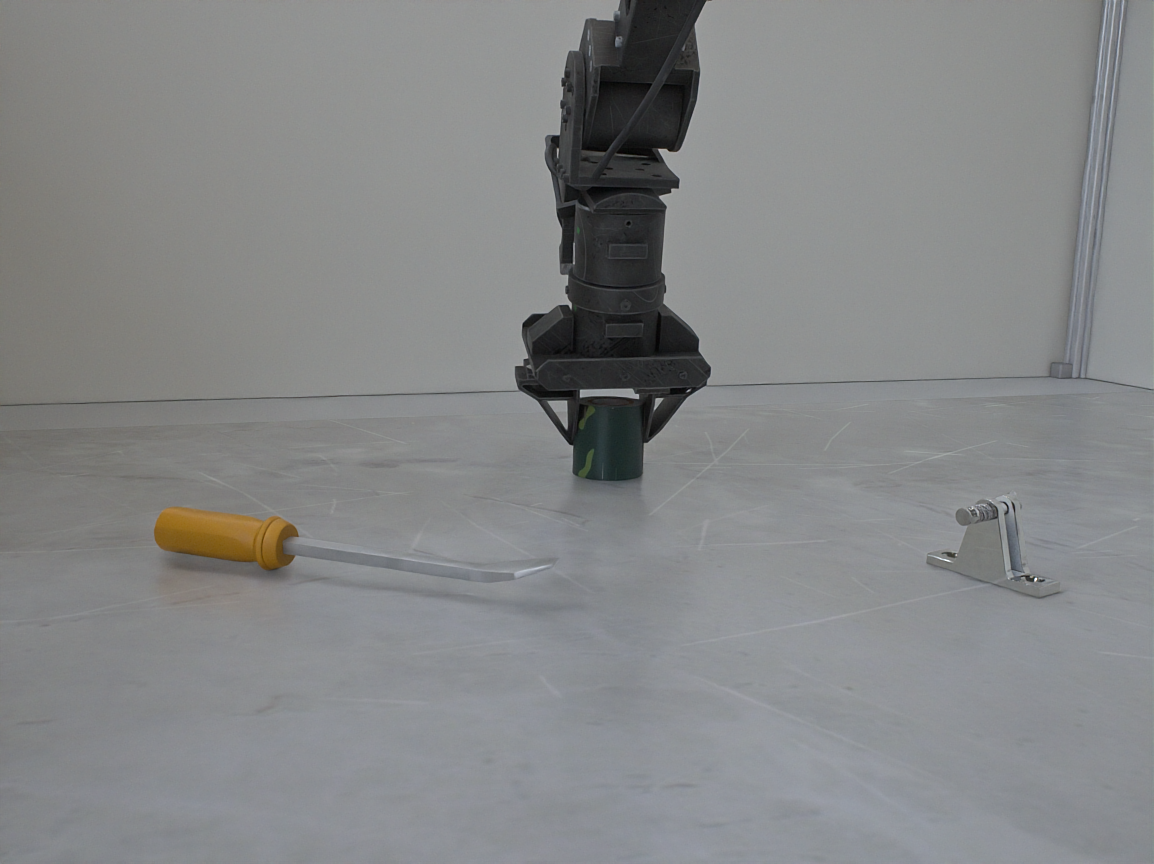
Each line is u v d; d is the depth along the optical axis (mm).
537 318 742
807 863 286
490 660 414
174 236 969
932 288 1249
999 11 1211
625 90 617
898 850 293
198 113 957
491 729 358
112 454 759
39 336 947
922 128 1206
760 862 286
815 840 297
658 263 677
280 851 285
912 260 1233
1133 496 709
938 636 451
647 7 555
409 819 302
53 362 955
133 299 967
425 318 1058
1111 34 1244
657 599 488
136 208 954
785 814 310
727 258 1155
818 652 430
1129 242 1255
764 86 1133
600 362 670
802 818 308
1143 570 549
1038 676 412
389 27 997
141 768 327
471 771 330
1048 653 435
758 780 328
